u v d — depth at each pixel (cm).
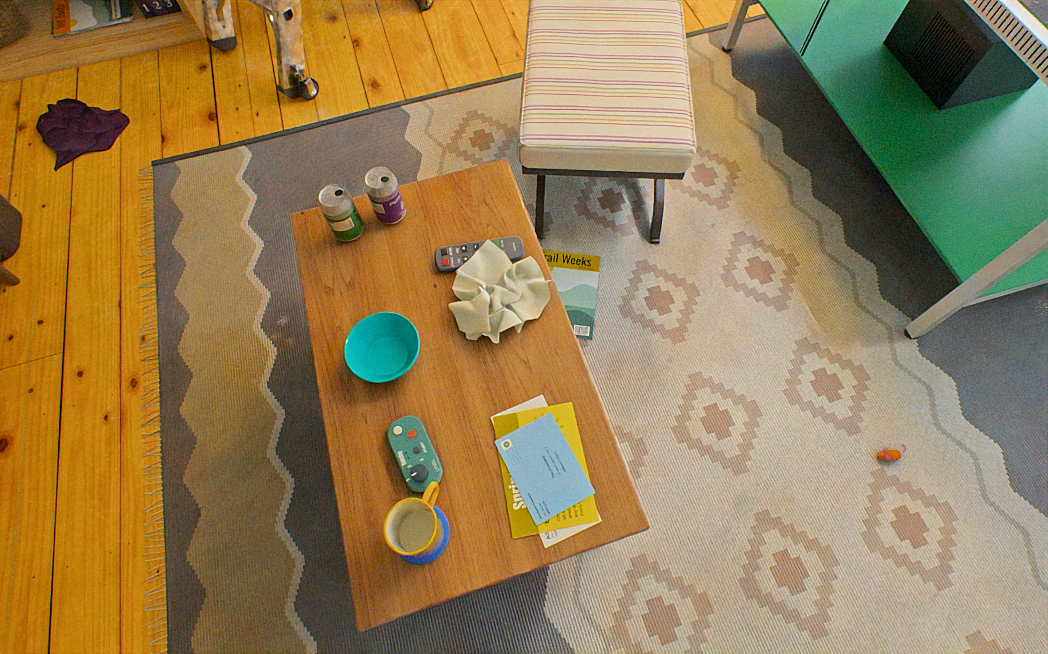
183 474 145.6
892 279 168.2
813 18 185.8
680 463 145.2
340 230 118.8
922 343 159.0
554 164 145.0
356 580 93.9
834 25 184.2
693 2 225.2
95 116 198.0
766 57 210.2
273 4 178.9
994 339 159.1
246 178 188.1
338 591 133.2
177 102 204.8
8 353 161.8
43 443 150.2
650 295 166.8
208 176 188.8
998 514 138.8
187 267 173.1
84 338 163.6
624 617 130.0
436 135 195.4
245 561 136.3
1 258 174.1
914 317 162.6
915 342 159.1
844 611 130.0
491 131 195.9
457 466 102.0
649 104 145.0
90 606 132.9
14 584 135.2
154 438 150.4
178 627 130.4
